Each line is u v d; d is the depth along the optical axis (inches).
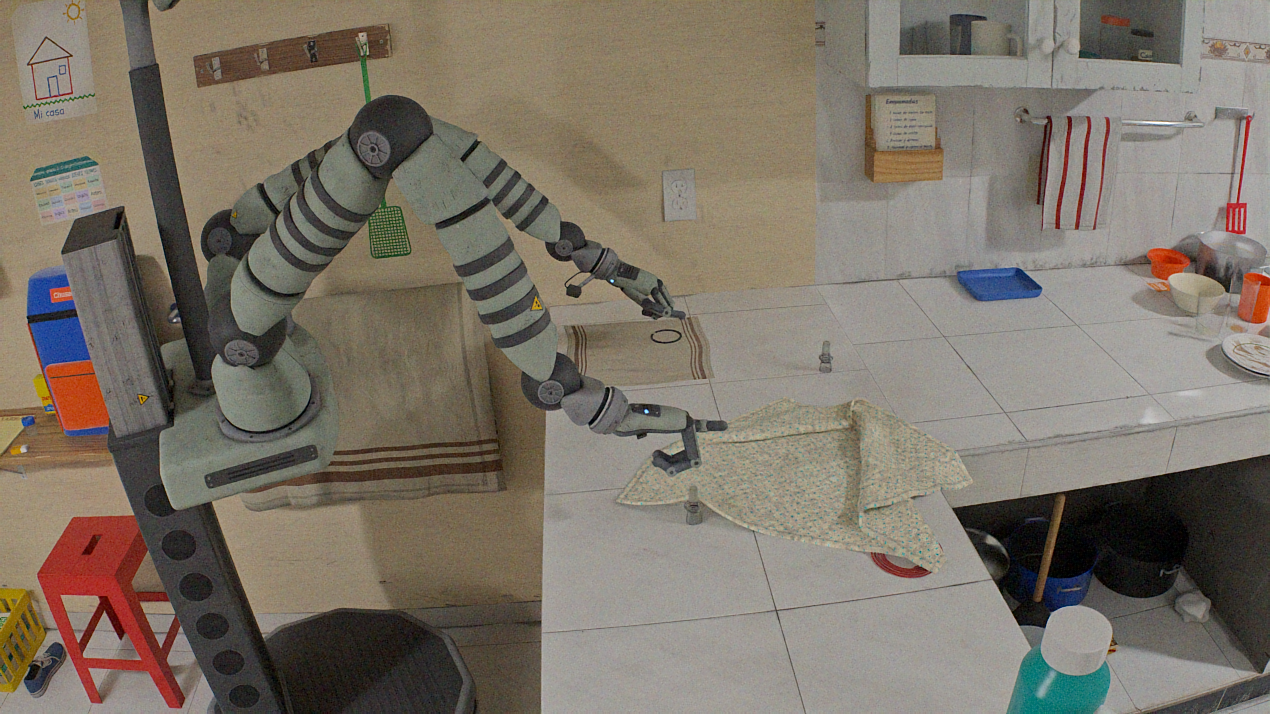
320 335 76.27
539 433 87.18
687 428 49.56
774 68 73.67
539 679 89.42
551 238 67.91
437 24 69.75
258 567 91.92
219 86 69.88
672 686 41.38
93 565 78.41
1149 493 97.19
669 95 74.05
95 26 65.89
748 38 72.39
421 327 76.75
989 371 66.46
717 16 71.39
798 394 65.16
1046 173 75.90
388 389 79.01
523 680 89.34
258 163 73.25
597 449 60.20
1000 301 77.54
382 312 76.29
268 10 67.58
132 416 53.47
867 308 77.53
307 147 73.13
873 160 75.25
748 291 82.01
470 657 92.48
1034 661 29.81
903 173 75.79
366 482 82.86
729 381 67.43
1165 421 58.34
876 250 81.66
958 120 76.72
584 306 80.98
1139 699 74.38
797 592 46.73
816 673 41.47
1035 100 76.27
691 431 49.63
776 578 47.84
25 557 89.55
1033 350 69.03
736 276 81.72
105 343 50.95
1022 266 83.52
